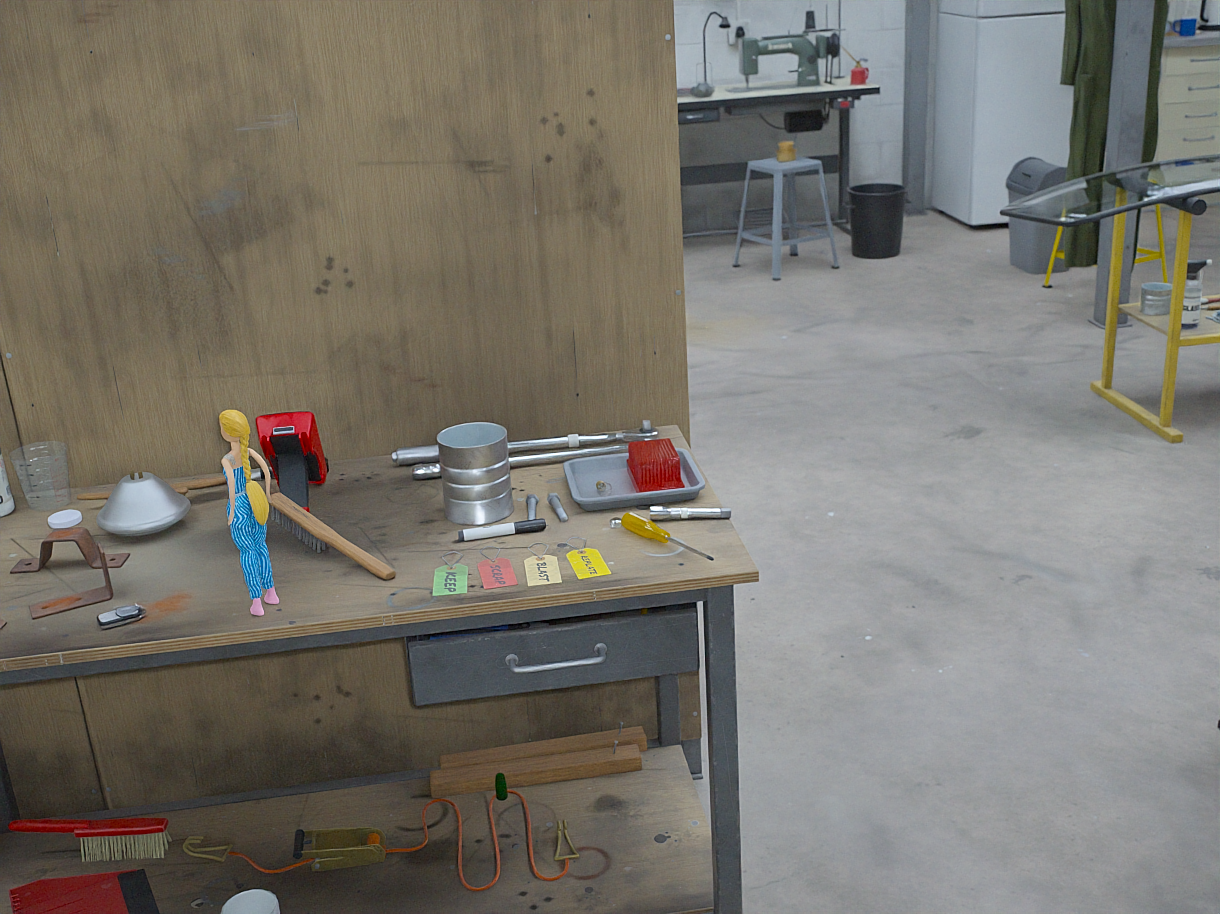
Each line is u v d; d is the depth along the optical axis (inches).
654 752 105.26
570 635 78.30
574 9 89.22
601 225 94.60
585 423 99.69
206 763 105.30
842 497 163.47
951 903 96.84
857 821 106.04
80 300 91.41
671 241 95.71
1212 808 104.99
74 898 92.89
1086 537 149.68
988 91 275.10
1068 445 174.48
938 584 141.53
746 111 279.80
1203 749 112.15
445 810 99.92
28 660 72.64
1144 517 153.52
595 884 91.36
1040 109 277.97
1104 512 155.34
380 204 91.95
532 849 95.17
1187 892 96.48
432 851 95.60
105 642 73.52
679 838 95.36
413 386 96.83
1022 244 253.16
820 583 143.27
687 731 110.48
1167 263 253.89
